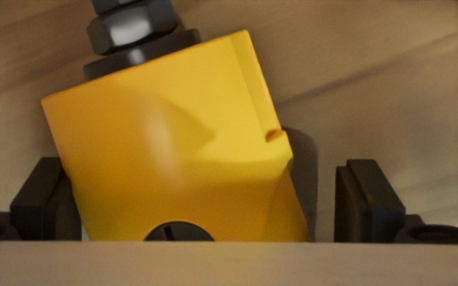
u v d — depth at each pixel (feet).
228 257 0.450
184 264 0.435
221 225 0.646
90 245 0.483
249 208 0.652
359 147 0.766
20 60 0.794
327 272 0.426
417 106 0.754
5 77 0.798
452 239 0.590
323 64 0.759
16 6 0.786
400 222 0.611
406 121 0.757
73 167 0.671
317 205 0.779
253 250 0.469
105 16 0.678
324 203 0.778
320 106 0.765
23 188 0.643
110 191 0.654
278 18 0.758
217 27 0.766
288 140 0.773
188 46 0.679
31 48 0.791
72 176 0.677
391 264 0.446
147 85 0.637
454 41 0.742
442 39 0.743
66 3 0.780
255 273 0.421
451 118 0.752
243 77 0.663
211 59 0.649
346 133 0.766
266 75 0.767
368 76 0.756
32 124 0.801
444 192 0.762
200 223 0.644
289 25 0.758
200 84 0.644
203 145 0.643
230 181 0.648
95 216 0.669
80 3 0.778
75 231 0.706
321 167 0.773
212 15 0.765
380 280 0.417
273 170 0.667
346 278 0.418
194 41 0.685
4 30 0.791
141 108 0.639
